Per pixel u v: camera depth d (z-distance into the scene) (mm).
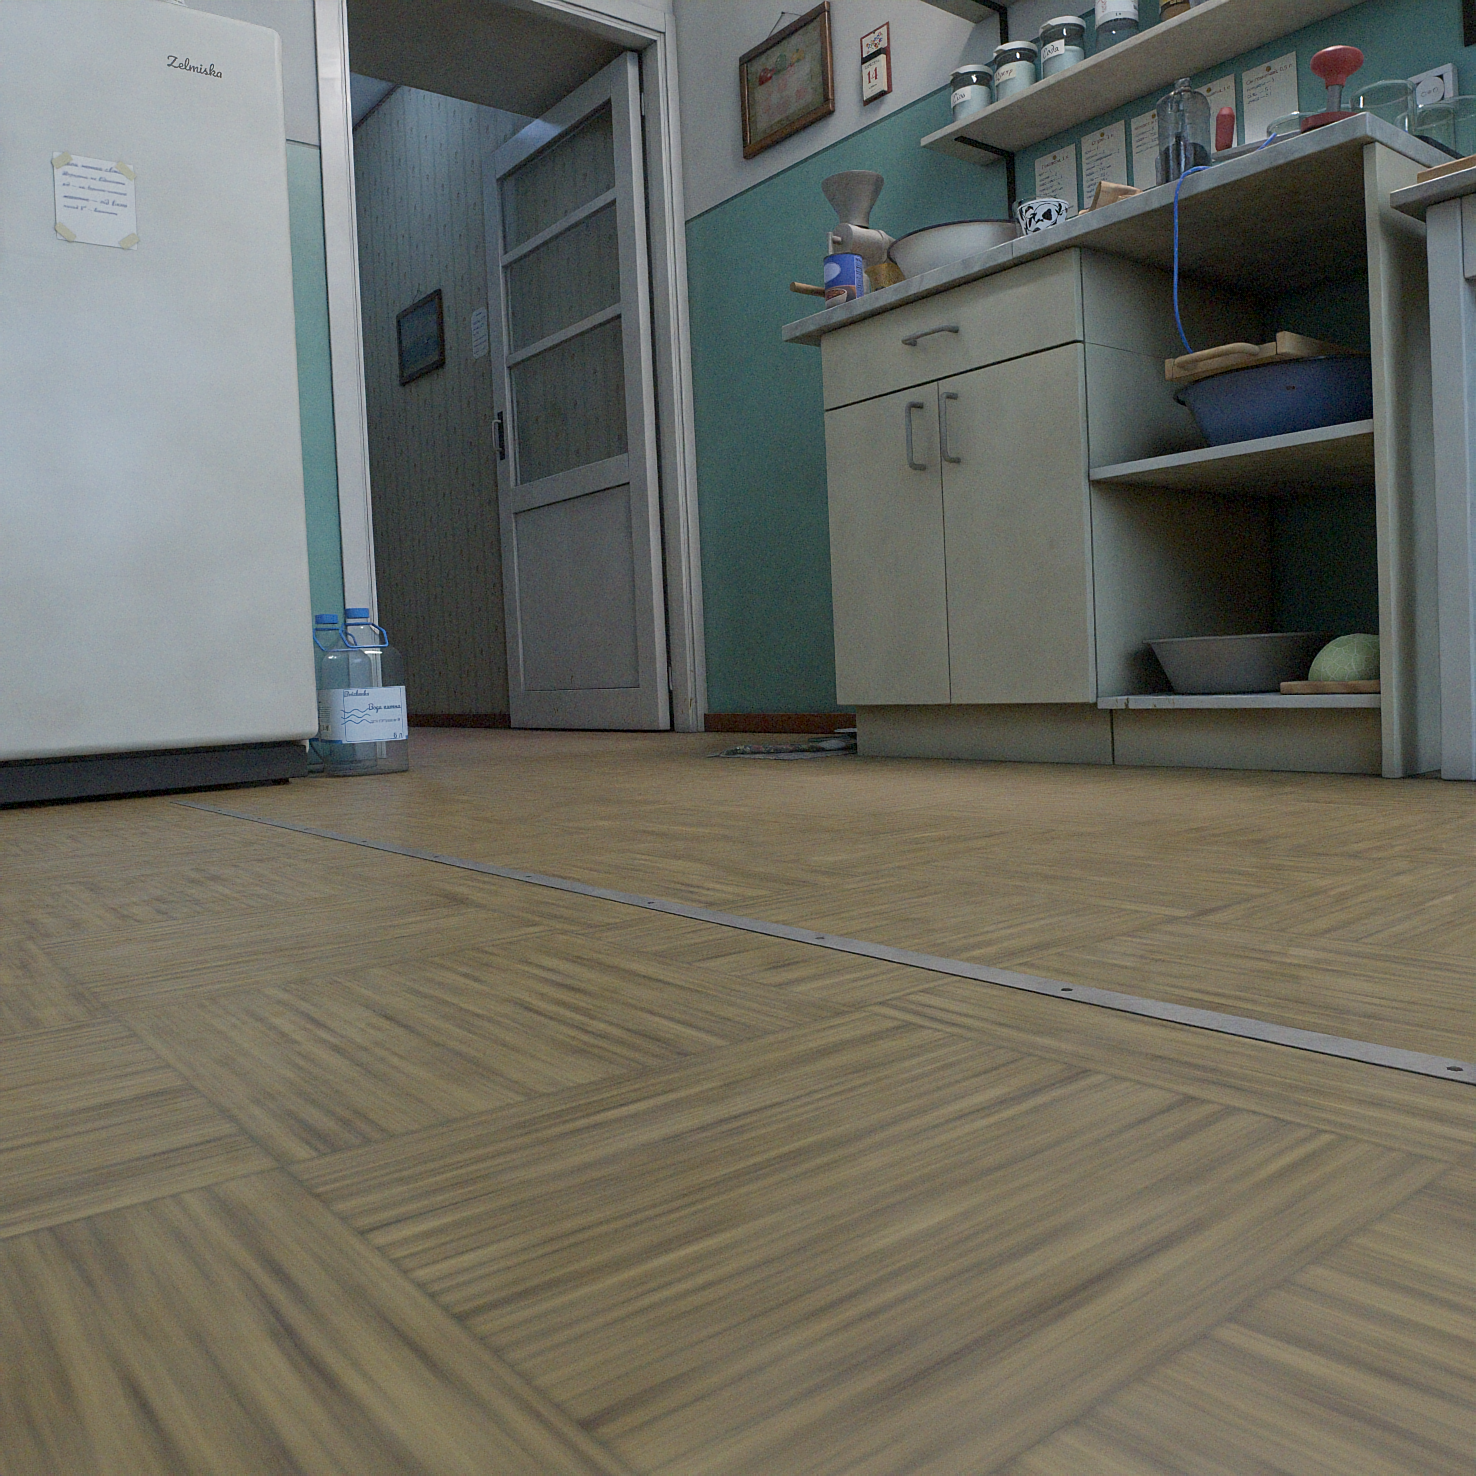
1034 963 737
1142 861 1075
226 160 2280
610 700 3997
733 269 3508
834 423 2397
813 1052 588
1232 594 2230
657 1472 280
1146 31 2217
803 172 3253
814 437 3292
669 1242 397
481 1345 339
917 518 2245
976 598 2150
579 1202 430
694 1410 304
